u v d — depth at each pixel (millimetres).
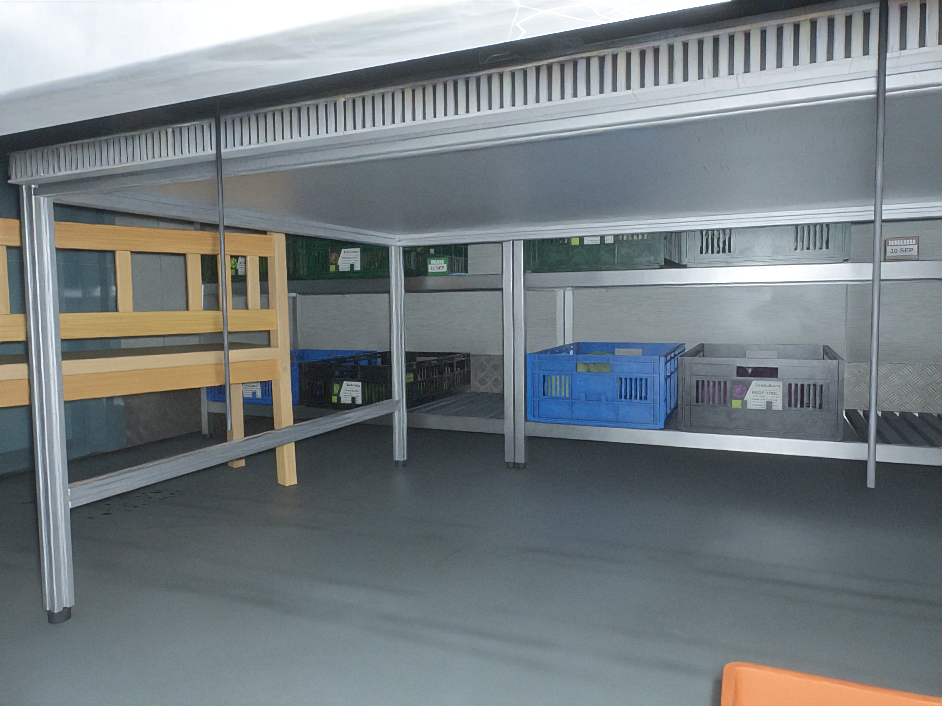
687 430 1838
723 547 1382
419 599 1160
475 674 924
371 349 2941
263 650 996
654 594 1167
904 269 1607
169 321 1673
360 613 1110
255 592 1197
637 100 629
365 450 2340
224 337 783
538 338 2620
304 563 1328
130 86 123
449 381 2681
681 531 1481
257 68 114
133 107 136
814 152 955
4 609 1143
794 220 1584
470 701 862
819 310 2212
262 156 853
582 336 2547
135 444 2468
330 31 100
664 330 2421
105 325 1569
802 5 584
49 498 1071
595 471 2010
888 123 800
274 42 104
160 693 889
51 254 1067
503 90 662
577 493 1783
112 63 117
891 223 2112
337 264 2264
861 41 532
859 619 1066
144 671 943
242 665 955
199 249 1720
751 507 1643
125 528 1552
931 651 967
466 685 898
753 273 1745
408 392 2291
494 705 852
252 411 2476
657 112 639
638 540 1429
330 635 1038
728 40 574
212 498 1784
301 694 882
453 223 1756
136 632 1056
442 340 2794
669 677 910
